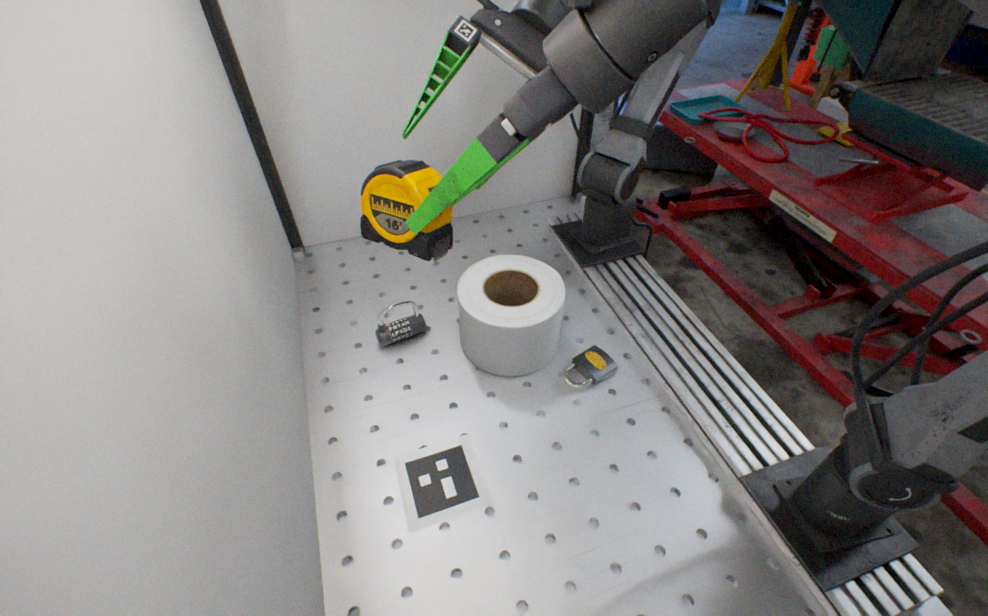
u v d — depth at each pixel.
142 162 0.318
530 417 0.664
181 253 0.347
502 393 0.692
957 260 0.301
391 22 0.732
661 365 0.690
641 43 0.286
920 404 0.410
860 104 1.376
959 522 1.317
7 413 0.159
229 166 0.565
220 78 0.640
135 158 0.309
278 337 0.601
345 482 0.597
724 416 0.651
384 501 0.585
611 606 0.502
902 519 1.323
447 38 0.473
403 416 0.665
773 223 1.972
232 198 0.541
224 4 0.653
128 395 0.233
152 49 0.395
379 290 0.847
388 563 0.532
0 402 0.157
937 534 1.295
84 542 0.180
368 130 0.827
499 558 0.535
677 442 0.637
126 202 0.281
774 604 0.504
